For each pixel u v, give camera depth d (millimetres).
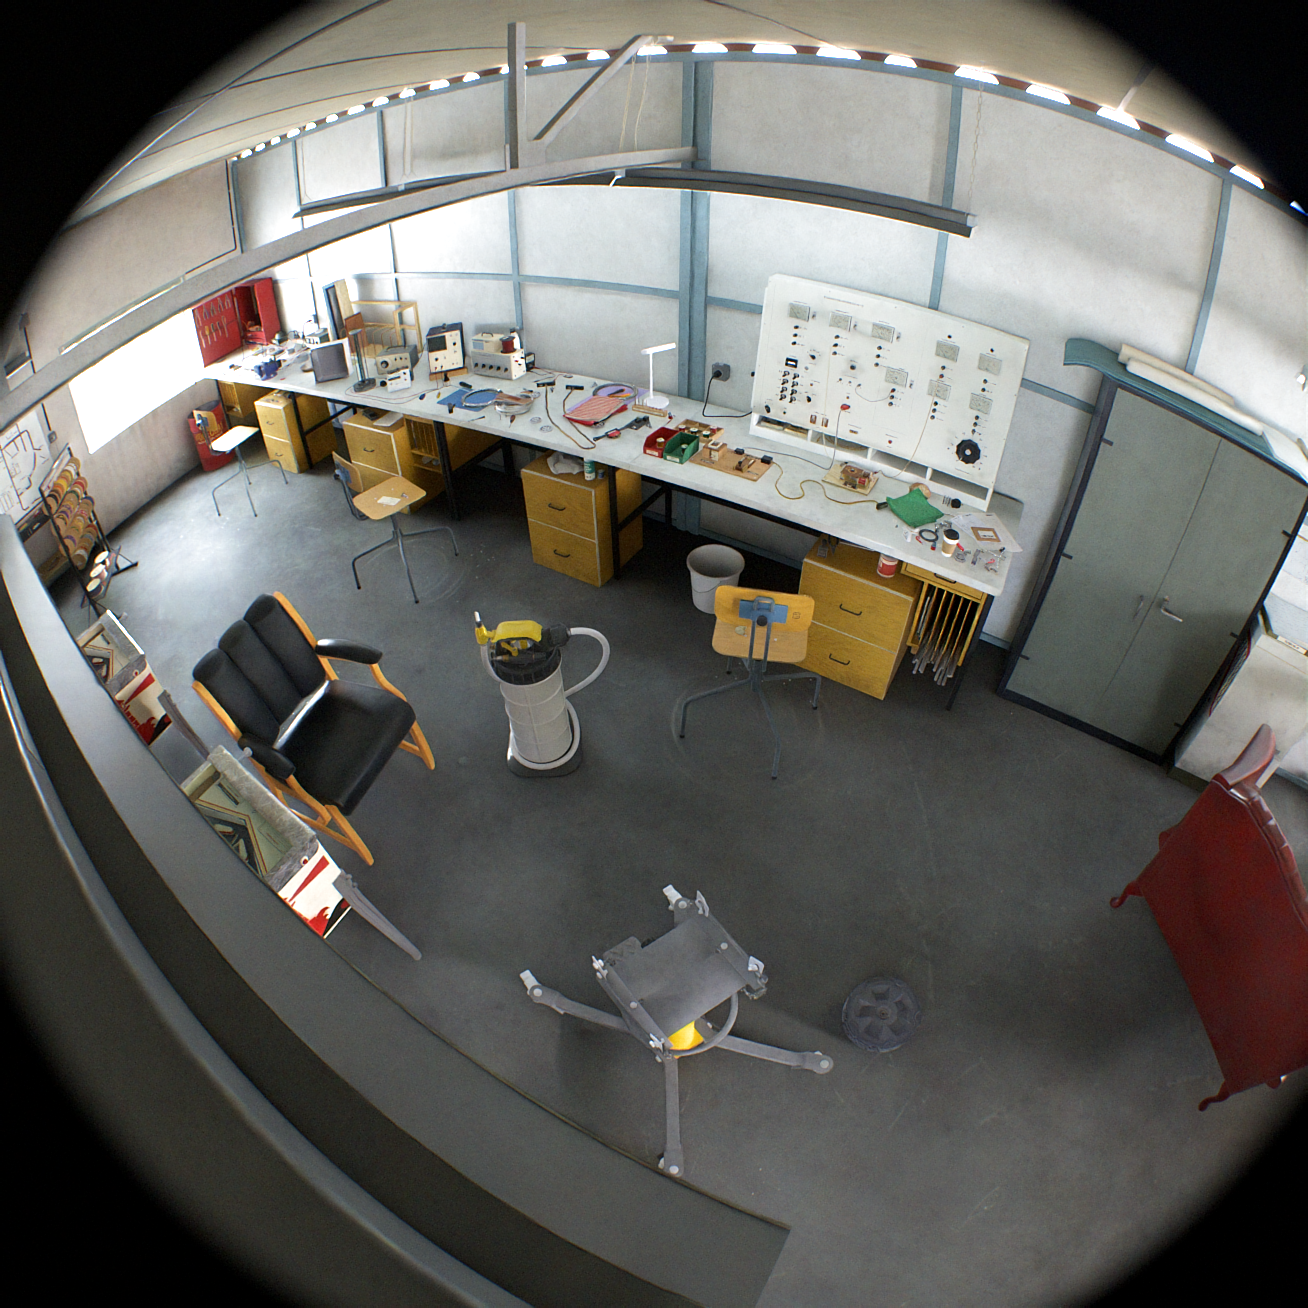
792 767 3103
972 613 3365
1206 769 2808
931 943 2488
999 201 2201
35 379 835
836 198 2181
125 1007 168
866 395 2985
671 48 2290
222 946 240
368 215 1493
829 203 2188
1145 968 2291
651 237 3139
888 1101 2039
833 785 3034
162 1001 180
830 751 3166
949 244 2463
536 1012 2291
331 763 2451
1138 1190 1564
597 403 3562
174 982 220
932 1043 2189
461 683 3419
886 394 2934
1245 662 2375
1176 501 2265
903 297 2751
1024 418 2817
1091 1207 1570
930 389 2812
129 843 266
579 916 2583
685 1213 202
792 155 2506
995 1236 1576
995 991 2317
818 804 2965
